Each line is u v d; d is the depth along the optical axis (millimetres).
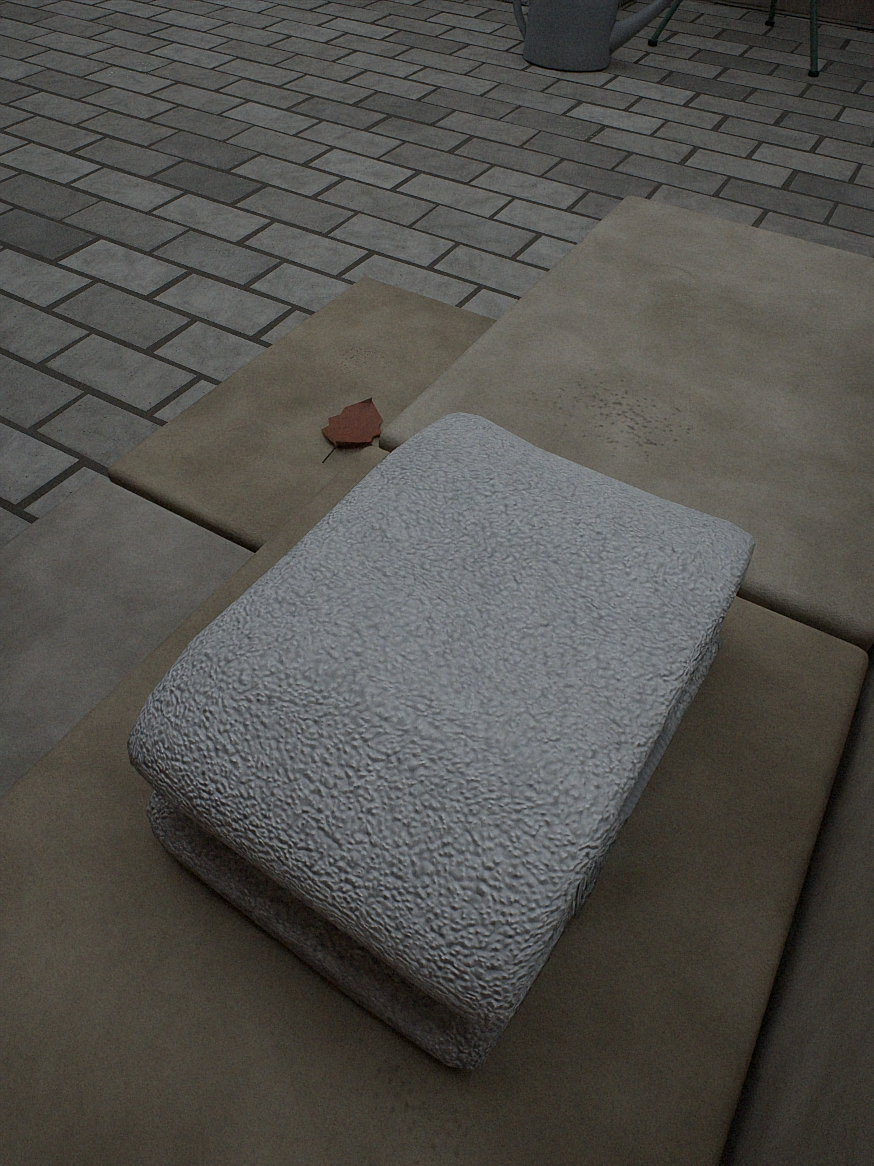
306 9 2272
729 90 1902
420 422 511
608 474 482
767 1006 323
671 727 298
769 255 666
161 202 1456
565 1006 291
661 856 328
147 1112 267
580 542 322
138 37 2074
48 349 1143
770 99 1870
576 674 279
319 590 296
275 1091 272
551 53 1947
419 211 1451
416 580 306
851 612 415
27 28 2102
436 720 260
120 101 1777
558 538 323
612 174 1574
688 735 365
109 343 1156
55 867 320
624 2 2351
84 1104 268
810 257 665
